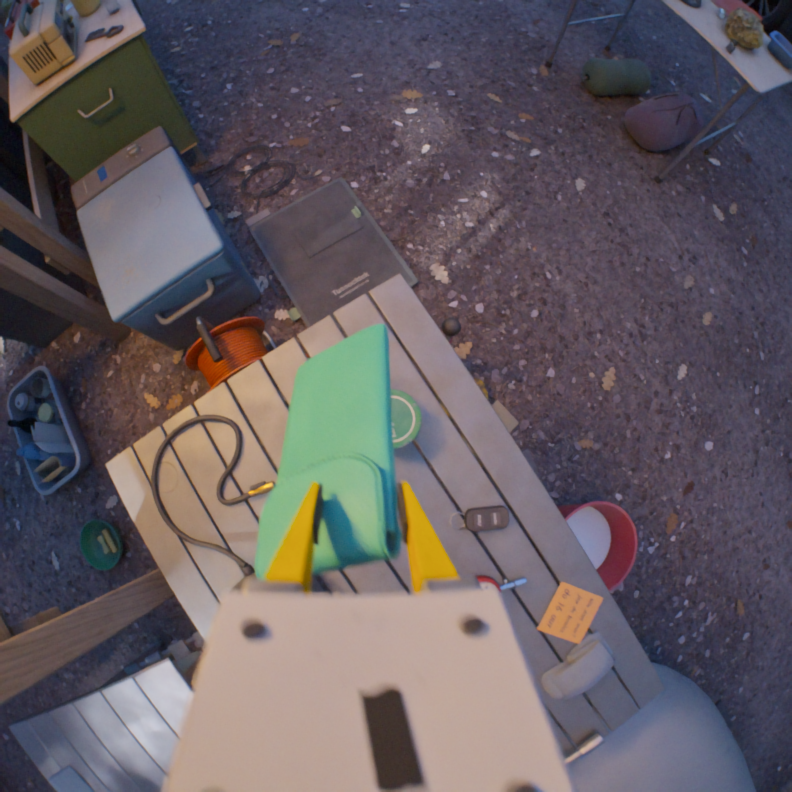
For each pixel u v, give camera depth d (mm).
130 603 628
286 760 59
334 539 187
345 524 189
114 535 1244
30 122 832
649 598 1269
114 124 1064
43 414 1190
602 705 579
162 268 995
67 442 1277
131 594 647
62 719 505
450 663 84
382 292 695
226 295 1239
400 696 75
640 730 660
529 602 614
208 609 593
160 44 1652
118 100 997
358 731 67
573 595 614
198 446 640
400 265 1434
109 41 812
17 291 835
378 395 248
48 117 866
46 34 657
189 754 56
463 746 64
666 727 654
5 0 713
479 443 658
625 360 1418
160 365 1356
